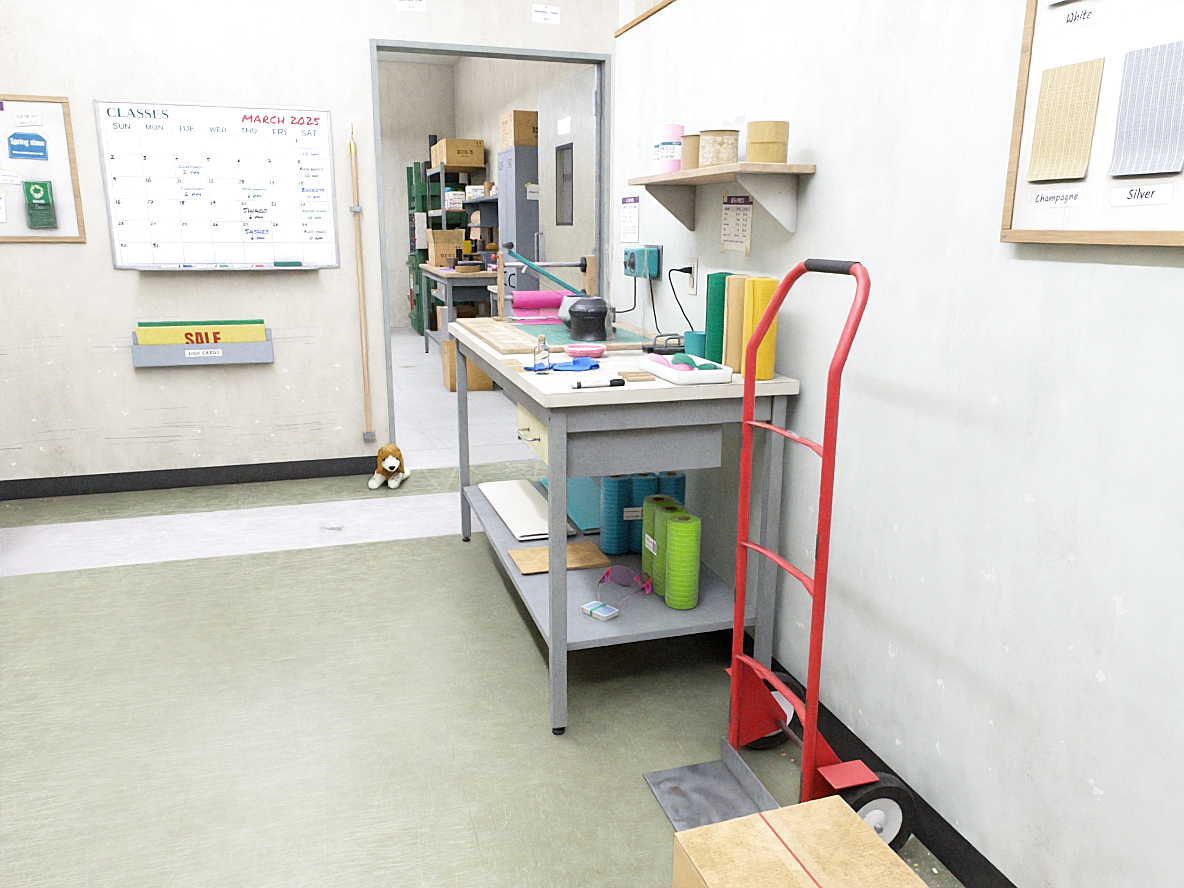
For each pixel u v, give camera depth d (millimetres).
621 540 2853
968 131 1615
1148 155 1246
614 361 2515
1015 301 1533
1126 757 1374
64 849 1846
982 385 1623
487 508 3325
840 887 1375
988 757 1672
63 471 4212
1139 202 1265
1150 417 1296
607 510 2830
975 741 1704
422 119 10939
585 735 2274
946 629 1764
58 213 3956
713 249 2685
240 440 4419
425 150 11033
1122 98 1279
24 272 3977
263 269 4269
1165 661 1298
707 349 2433
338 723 2321
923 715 1853
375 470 4652
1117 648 1377
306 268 4246
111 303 4109
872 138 1892
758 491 2505
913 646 1870
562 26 4419
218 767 2129
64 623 2890
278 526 3835
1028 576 1545
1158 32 1221
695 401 2177
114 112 3931
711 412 2197
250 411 4401
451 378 6938
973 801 1721
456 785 2067
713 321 2401
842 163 2005
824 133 2067
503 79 8214
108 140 3949
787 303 2281
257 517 3951
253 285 4272
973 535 1672
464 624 2903
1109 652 1392
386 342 4508
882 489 1939
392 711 2380
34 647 2725
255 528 3808
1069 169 1375
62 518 3920
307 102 4158
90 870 1787
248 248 4220
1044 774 1540
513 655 2695
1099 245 1361
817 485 2198
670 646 2760
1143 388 1304
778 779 2098
